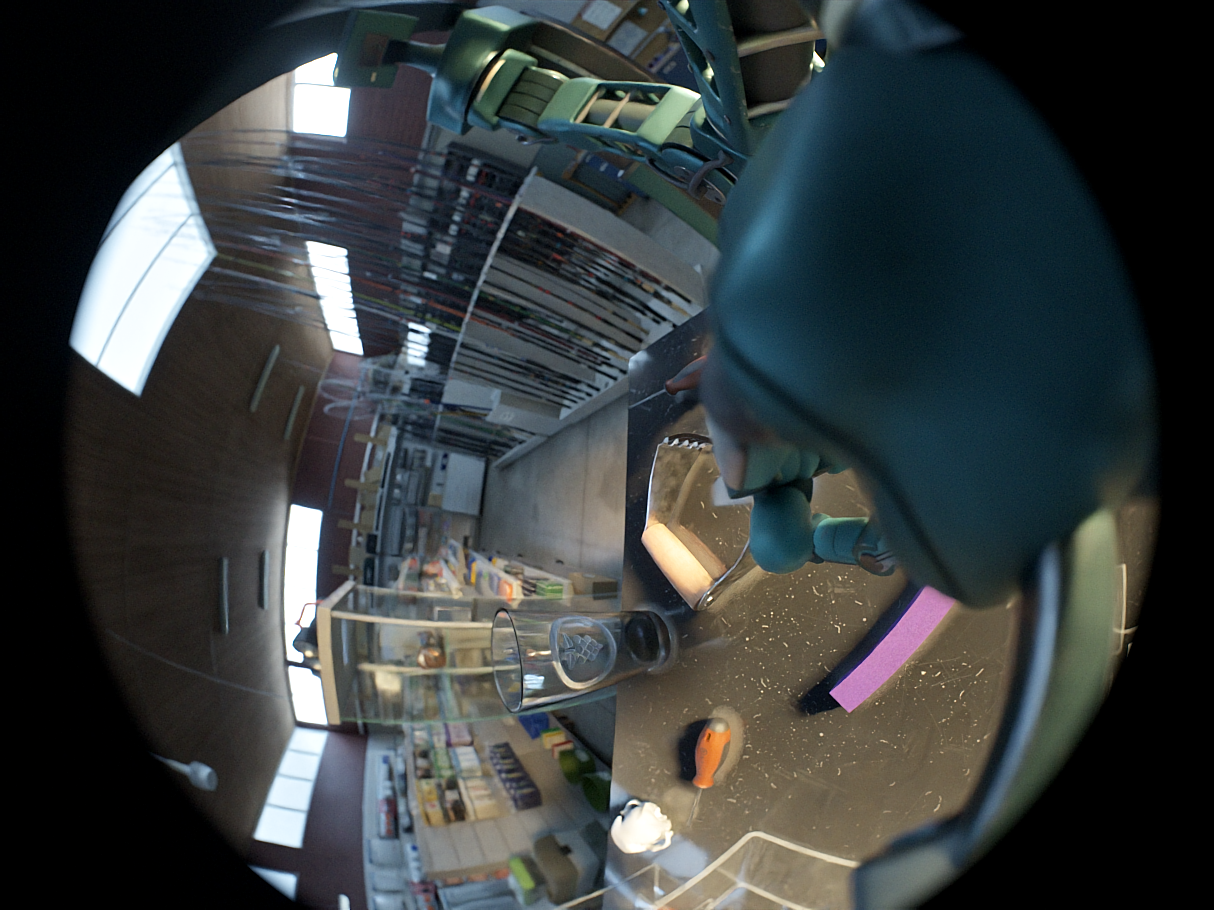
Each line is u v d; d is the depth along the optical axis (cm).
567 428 301.3
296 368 426.7
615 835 16.0
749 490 8.7
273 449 390.0
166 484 111.9
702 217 57.2
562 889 44.1
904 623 10.0
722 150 11.8
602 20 94.1
